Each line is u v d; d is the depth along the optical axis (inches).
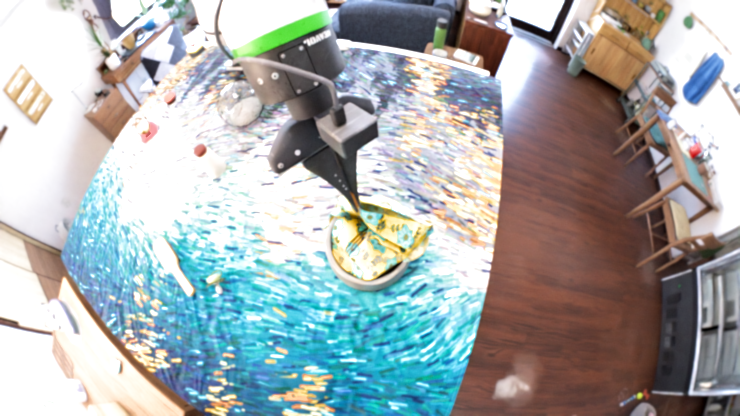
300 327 19.64
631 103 70.17
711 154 28.56
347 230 19.24
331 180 12.88
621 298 45.59
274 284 21.17
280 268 21.75
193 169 26.63
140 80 75.03
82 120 53.50
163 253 20.93
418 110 28.74
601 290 47.48
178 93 33.61
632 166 63.09
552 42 93.80
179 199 25.03
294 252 22.33
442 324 19.40
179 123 30.31
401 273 19.74
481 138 26.93
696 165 31.29
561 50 90.79
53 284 32.86
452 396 16.74
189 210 24.40
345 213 20.60
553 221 56.20
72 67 40.13
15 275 18.58
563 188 60.00
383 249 18.01
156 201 25.08
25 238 33.56
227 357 18.35
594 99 77.28
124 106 62.36
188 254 22.35
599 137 68.23
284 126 10.27
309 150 11.05
